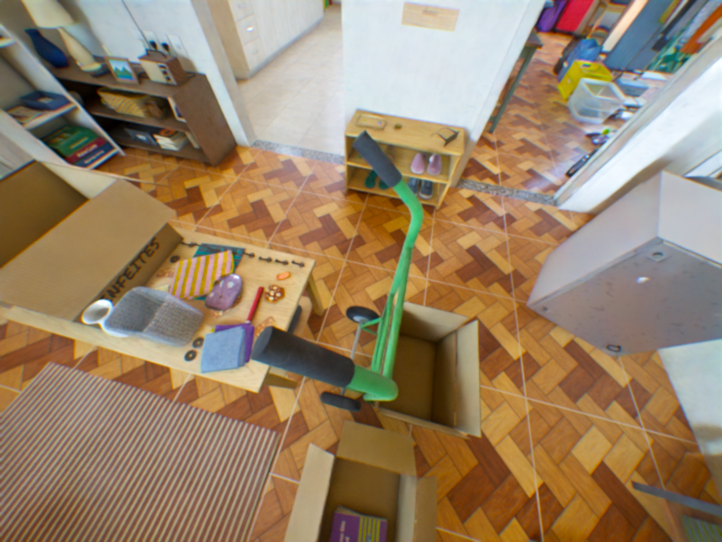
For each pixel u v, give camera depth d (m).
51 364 1.140
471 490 0.969
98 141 1.851
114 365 1.154
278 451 1.007
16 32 1.530
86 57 1.591
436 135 1.518
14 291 0.500
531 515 0.938
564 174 2.151
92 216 0.607
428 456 1.022
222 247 0.901
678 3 2.373
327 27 4.296
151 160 2.012
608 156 1.554
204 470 0.959
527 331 1.351
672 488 1.004
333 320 1.330
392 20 1.244
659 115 1.298
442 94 1.469
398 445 0.860
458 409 0.846
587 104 2.641
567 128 2.676
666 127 1.343
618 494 0.985
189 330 0.732
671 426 1.129
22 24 1.546
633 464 1.042
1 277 0.491
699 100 1.220
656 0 2.650
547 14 4.603
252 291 0.813
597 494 0.982
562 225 1.829
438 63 1.347
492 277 1.538
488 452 1.040
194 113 1.693
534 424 1.106
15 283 0.503
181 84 1.601
